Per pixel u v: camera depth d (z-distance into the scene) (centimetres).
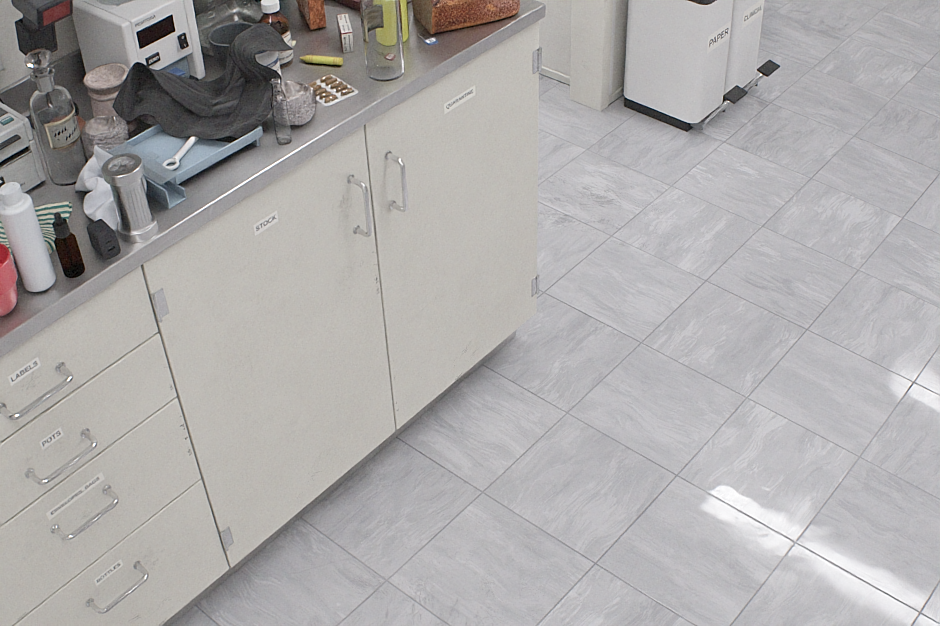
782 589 224.6
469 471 251.6
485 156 227.2
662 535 236.4
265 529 223.4
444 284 235.8
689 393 266.7
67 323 161.4
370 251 211.3
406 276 223.9
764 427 257.8
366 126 195.0
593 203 323.2
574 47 351.6
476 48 207.5
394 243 216.1
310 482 228.7
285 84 187.1
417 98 202.4
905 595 221.4
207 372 190.3
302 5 216.5
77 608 188.8
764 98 363.7
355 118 190.1
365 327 220.6
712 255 304.4
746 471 248.3
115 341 170.6
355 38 210.1
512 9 212.6
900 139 344.6
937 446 250.7
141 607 202.8
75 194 176.2
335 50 206.9
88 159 183.5
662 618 221.1
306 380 213.1
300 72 201.4
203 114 186.3
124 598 191.3
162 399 184.3
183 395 188.0
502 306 258.5
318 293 204.7
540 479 249.2
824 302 288.8
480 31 210.3
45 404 164.4
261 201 182.8
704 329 282.9
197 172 175.9
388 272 218.7
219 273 182.4
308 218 193.7
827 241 307.5
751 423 258.9
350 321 215.9
